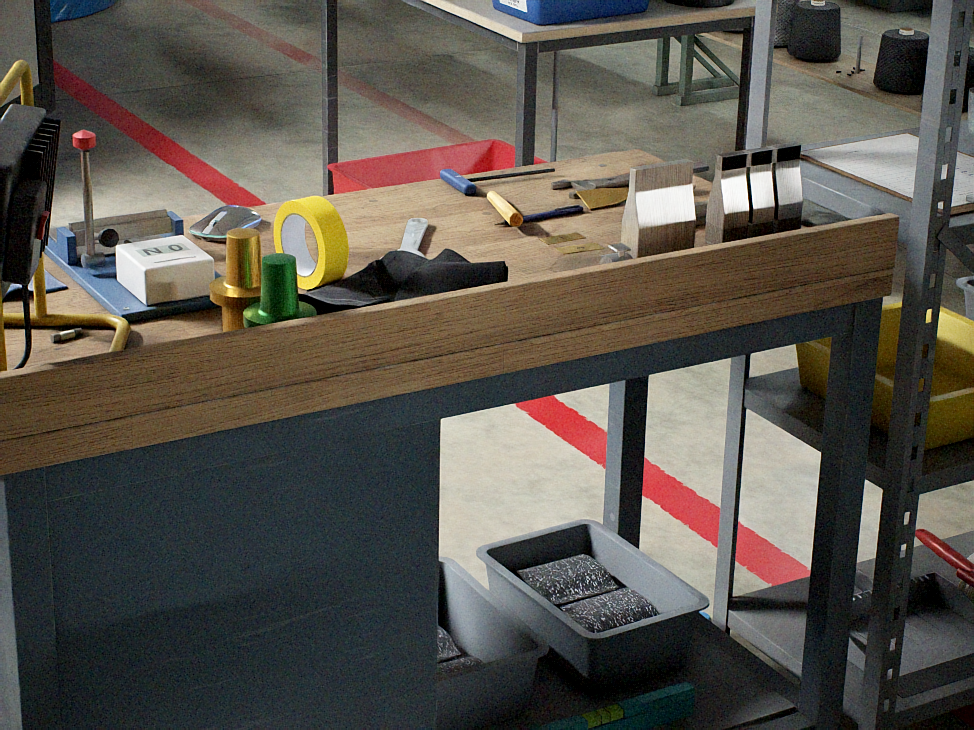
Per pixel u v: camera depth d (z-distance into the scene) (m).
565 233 2.822
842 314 2.718
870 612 2.980
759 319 2.637
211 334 2.266
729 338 2.634
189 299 2.526
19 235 2.183
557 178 3.050
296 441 2.360
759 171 2.774
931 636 3.234
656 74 6.621
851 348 2.745
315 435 2.370
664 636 3.031
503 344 2.450
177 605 2.407
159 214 2.689
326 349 2.328
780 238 2.609
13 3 5.474
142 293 2.501
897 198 2.866
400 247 2.754
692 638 3.168
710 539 3.790
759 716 2.968
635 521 3.360
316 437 2.372
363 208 2.902
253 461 2.392
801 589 3.373
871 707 3.017
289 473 2.423
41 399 2.173
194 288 2.523
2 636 2.501
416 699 2.635
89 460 2.236
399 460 2.495
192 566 2.399
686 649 3.071
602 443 4.167
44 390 2.172
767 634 3.236
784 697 3.028
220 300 2.408
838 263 2.672
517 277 2.658
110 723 2.416
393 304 2.362
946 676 3.126
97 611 2.356
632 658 3.015
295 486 2.433
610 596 3.102
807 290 2.661
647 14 4.309
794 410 3.088
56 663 2.298
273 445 2.347
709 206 2.778
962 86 2.675
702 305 2.583
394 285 2.594
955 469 2.920
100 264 2.596
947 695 3.082
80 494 2.245
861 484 2.839
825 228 2.645
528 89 4.213
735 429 3.196
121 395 2.219
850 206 2.867
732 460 3.218
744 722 2.953
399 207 2.910
